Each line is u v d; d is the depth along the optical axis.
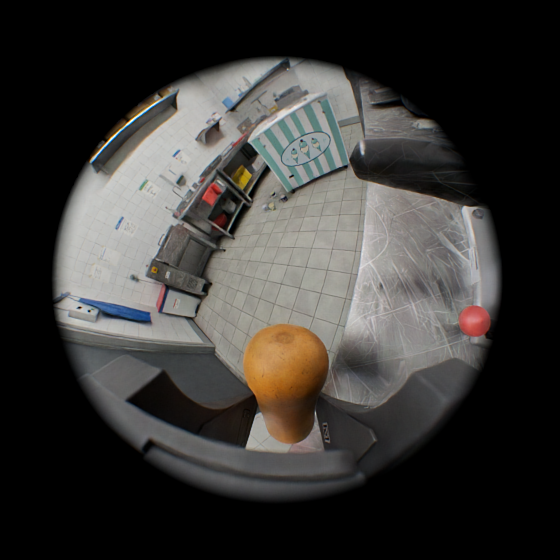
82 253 0.908
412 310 0.122
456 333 0.083
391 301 0.139
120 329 0.852
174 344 1.162
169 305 1.709
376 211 0.182
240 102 1.662
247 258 1.773
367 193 0.201
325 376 0.067
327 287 1.065
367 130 0.247
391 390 0.105
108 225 1.122
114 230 1.202
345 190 1.256
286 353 0.067
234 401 0.062
